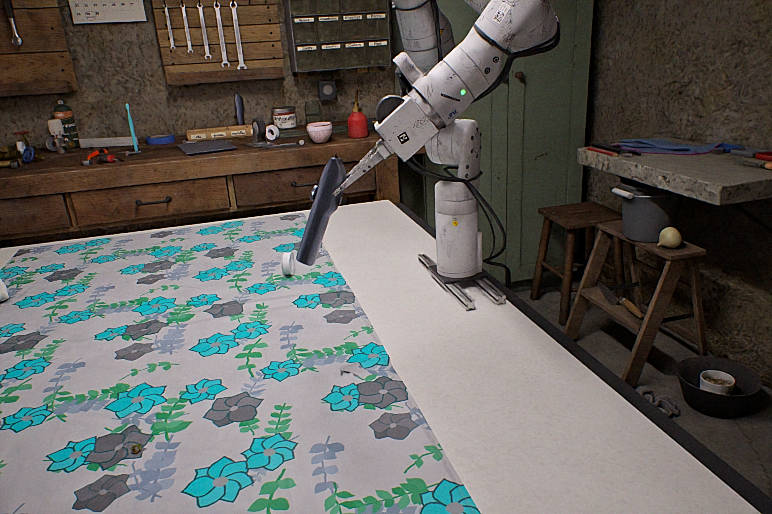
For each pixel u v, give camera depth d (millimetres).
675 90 2359
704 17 2200
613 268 2732
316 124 2331
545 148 2793
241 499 756
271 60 2672
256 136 2316
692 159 2020
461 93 819
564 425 856
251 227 1855
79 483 805
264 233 1790
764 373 2169
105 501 769
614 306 2296
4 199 2031
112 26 2519
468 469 782
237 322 1230
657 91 2459
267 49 2653
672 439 817
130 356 1123
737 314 2245
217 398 972
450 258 1303
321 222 887
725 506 704
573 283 3115
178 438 880
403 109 822
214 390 995
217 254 1636
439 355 1059
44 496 786
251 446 852
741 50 2072
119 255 1676
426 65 1103
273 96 2778
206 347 1137
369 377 1002
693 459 779
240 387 998
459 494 741
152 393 999
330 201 877
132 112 2638
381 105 836
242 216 2900
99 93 2580
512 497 732
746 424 1986
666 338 2533
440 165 2670
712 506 705
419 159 2706
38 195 2043
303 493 758
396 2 1049
